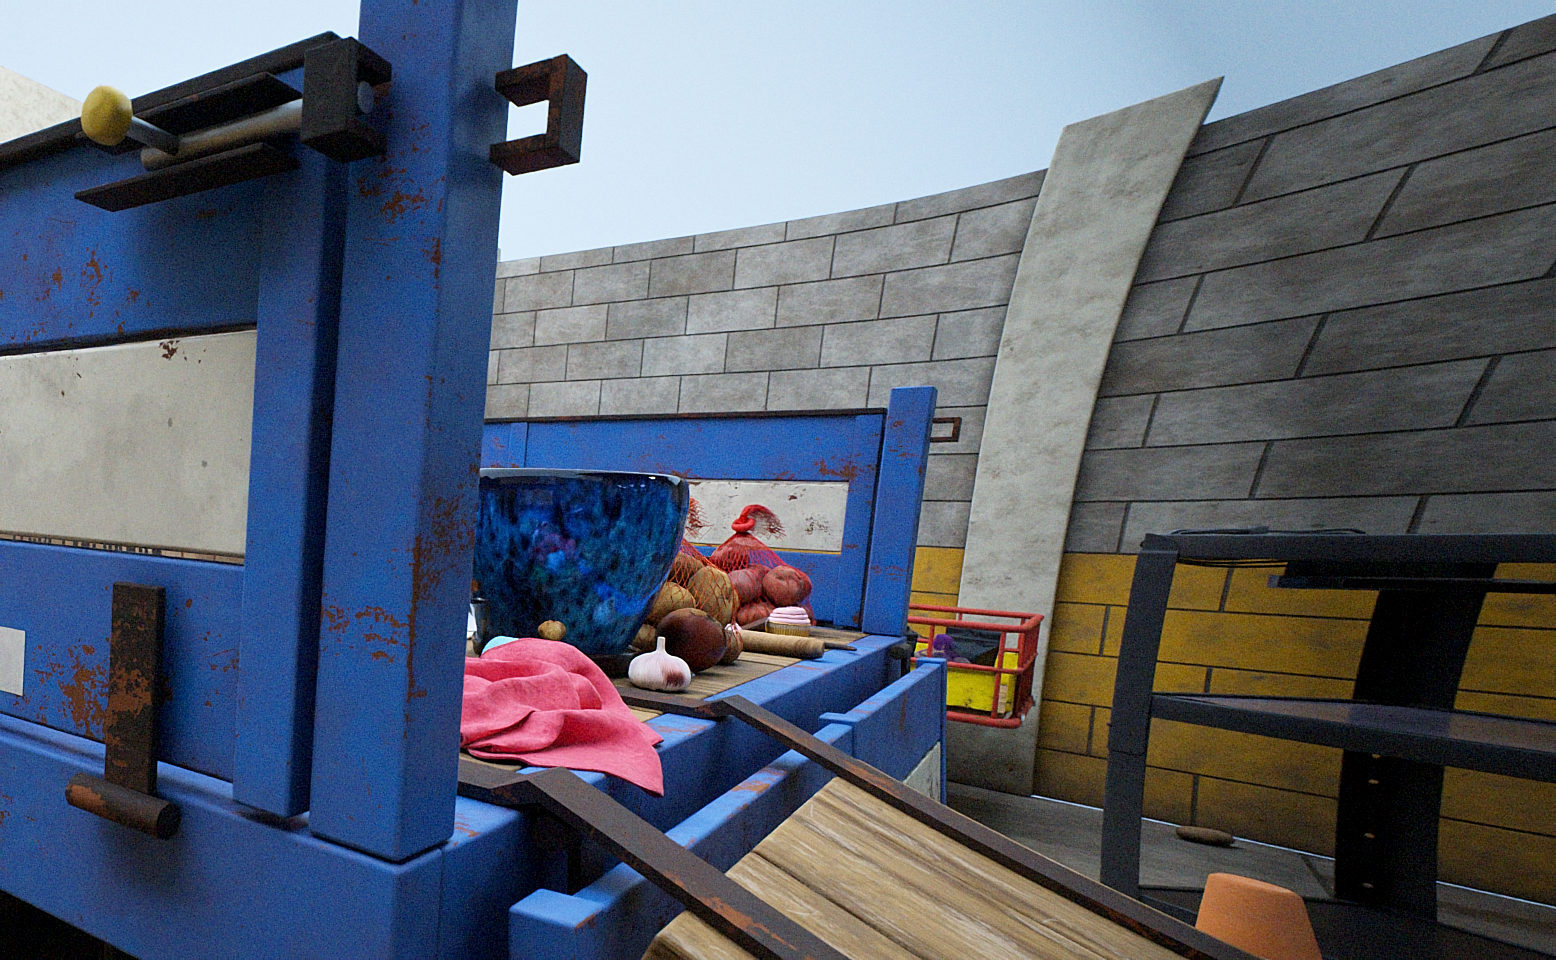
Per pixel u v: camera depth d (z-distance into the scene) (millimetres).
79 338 616
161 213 563
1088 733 4042
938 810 790
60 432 630
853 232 4457
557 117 434
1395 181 3751
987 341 4176
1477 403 3672
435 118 441
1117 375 3976
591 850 584
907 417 1684
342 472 479
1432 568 2611
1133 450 3953
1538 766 2191
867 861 657
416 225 448
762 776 814
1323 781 3800
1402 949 2495
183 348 555
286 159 476
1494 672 3670
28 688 662
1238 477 3840
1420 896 2713
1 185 663
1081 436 3977
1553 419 3634
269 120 468
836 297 4496
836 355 4501
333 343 493
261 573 508
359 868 478
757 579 1635
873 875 639
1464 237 3697
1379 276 3744
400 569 459
